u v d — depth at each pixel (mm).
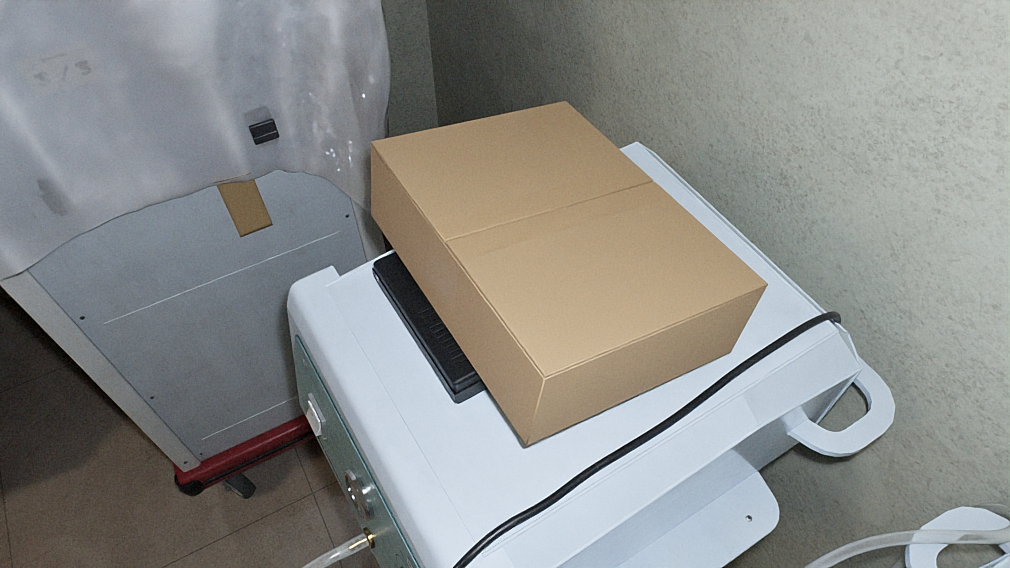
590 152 615
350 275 647
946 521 627
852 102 667
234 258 1041
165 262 983
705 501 704
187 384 1196
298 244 1085
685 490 597
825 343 606
